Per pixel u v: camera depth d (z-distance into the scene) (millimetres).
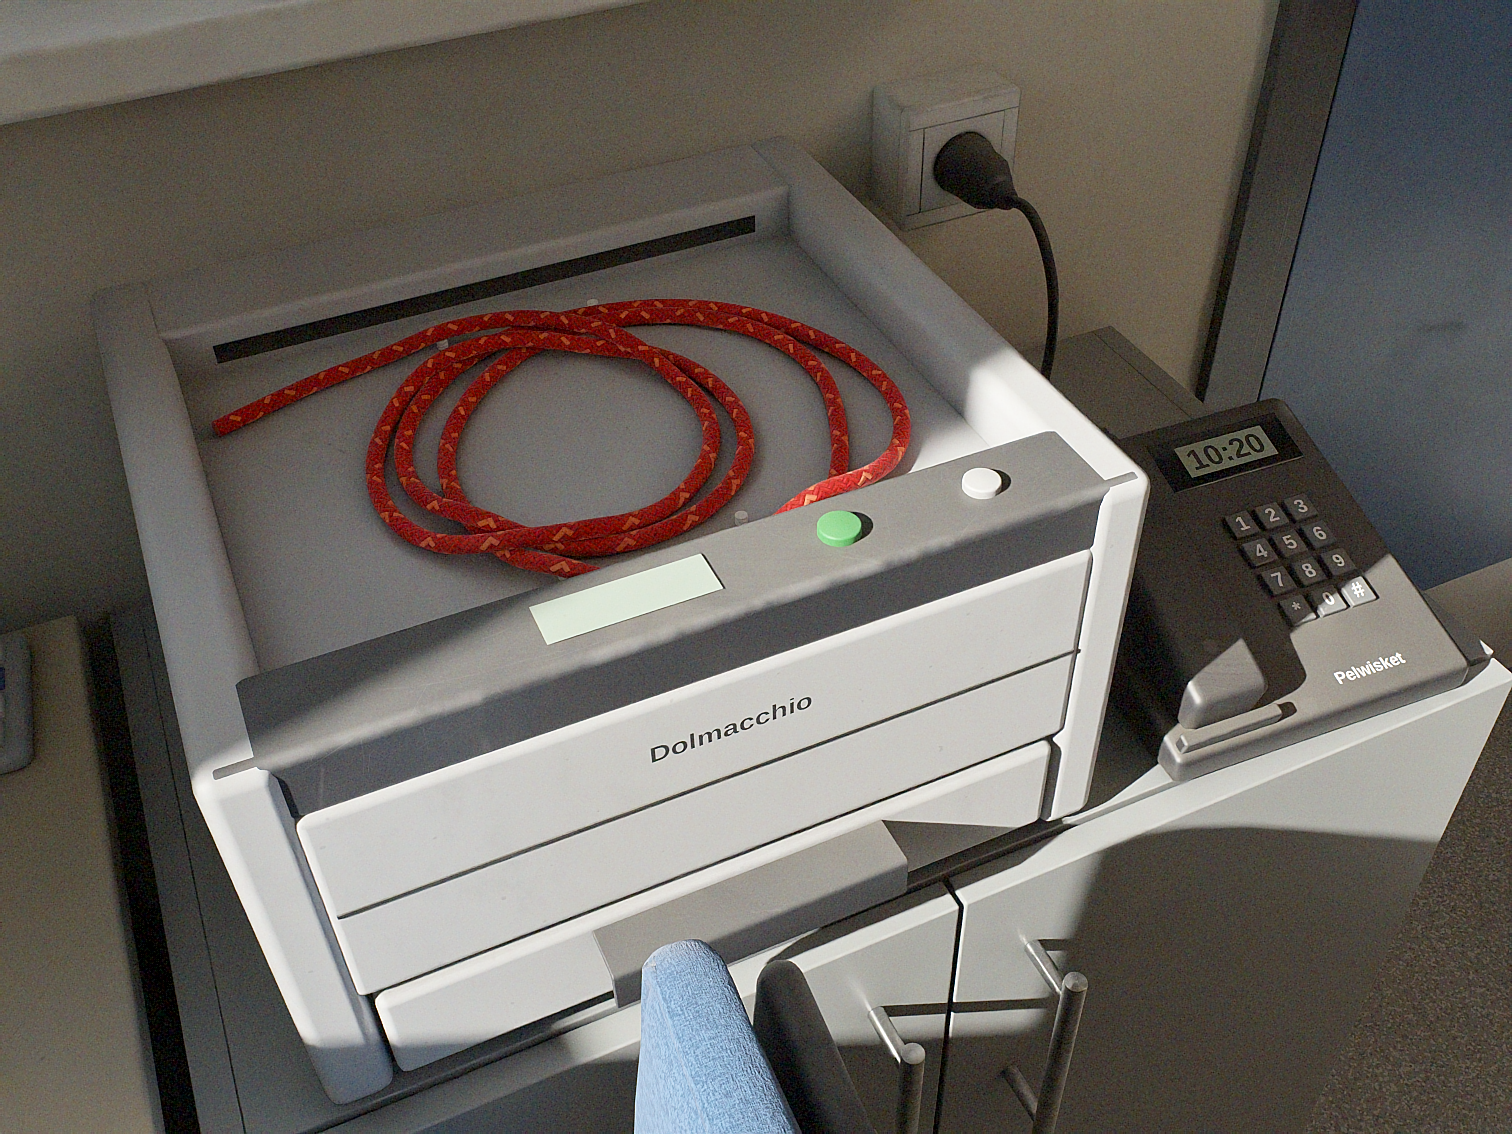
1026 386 652
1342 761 797
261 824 511
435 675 528
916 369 717
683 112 858
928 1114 854
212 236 786
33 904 705
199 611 555
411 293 743
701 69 846
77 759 773
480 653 535
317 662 534
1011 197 863
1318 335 1229
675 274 787
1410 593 826
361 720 512
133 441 636
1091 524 607
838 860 653
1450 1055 1431
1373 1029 1454
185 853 750
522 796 559
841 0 856
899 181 904
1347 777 812
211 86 739
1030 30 924
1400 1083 1411
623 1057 673
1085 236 1052
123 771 984
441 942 593
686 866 632
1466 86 1119
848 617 578
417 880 564
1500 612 1674
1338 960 978
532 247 758
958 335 684
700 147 877
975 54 918
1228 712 758
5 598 867
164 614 556
